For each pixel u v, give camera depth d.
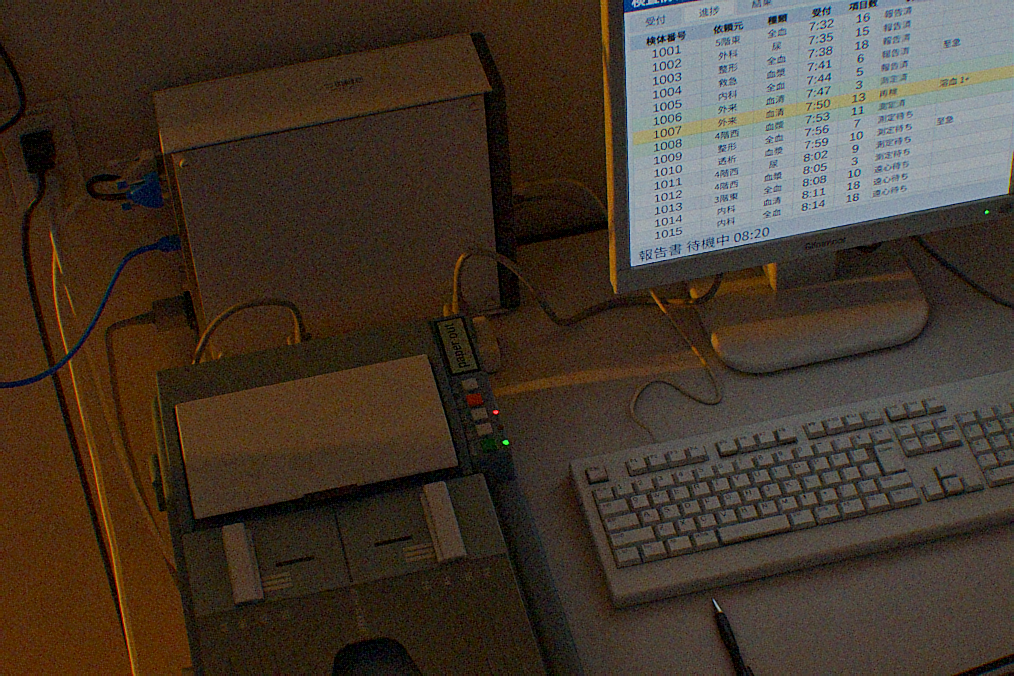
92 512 2.192
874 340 2.007
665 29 1.768
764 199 1.922
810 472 1.881
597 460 1.905
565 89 2.070
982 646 1.750
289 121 1.880
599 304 2.079
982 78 1.882
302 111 1.890
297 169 1.912
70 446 2.235
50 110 1.940
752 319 2.037
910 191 1.956
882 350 2.018
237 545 1.725
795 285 2.065
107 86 1.946
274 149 1.891
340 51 1.980
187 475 1.768
